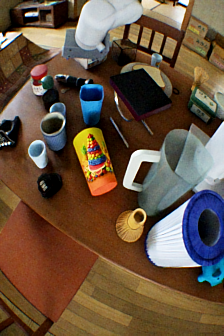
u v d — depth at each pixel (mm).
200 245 203
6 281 848
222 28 1776
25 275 549
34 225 637
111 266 985
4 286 828
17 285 524
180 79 666
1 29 2054
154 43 2108
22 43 1483
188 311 857
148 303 893
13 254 575
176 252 239
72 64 637
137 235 401
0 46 1270
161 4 3502
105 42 406
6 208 1054
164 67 688
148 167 476
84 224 402
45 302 516
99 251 379
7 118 507
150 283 951
